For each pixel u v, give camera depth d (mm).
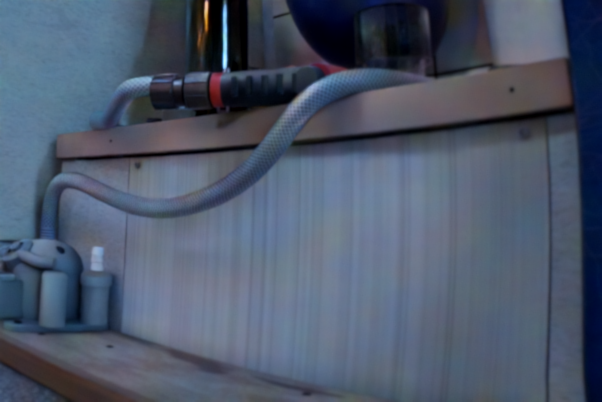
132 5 920
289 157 485
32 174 773
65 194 758
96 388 411
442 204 364
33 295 617
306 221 457
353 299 404
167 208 530
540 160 312
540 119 317
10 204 748
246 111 521
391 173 403
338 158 444
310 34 775
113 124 615
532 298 295
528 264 303
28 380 488
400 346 362
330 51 766
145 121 893
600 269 239
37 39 815
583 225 252
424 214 374
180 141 585
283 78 485
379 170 412
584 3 273
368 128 416
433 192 372
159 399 380
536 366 280
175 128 595
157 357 503
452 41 768
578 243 280
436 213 366
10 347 525
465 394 312
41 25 822
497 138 340
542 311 287
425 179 379
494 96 339
